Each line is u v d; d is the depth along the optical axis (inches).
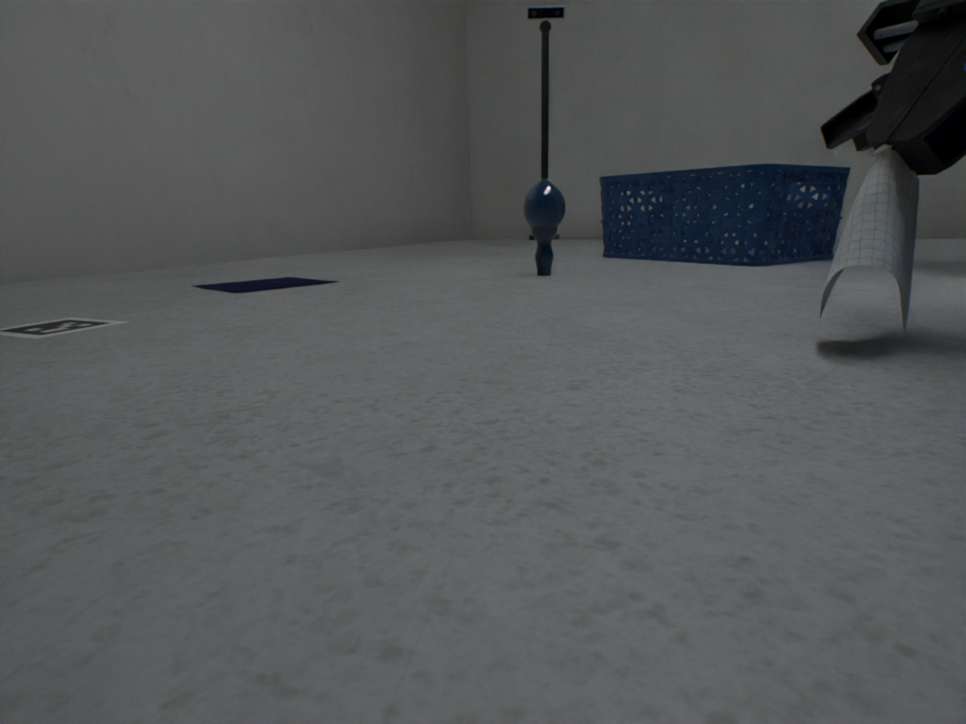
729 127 60.80
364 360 11.42
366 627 4.01
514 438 7.32
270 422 8.06
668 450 6.87
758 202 27.72
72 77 31.93
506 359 11.29
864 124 25.05
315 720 3.27
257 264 35.56
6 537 5.24
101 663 3.72
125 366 11.29
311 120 48.19
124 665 3.70
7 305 19.92
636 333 13.47
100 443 7.41
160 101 36.50
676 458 6.64
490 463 6.60
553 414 8.17
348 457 6.84
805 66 57.11
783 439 7.13
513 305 17.90
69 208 32.32
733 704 3.33
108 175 34.05
